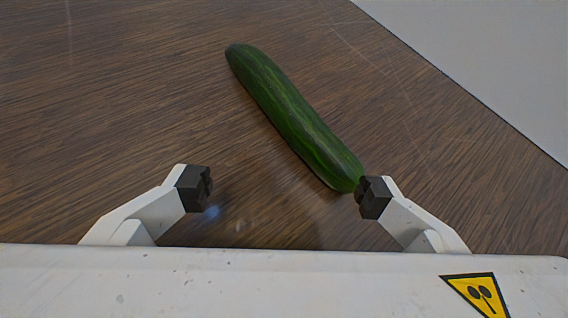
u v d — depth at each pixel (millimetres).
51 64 184
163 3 247
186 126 177
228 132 181
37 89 171
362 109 220
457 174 201
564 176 224
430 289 50
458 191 192
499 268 57
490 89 246
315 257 54
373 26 301
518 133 244
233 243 142
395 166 194
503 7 205
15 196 134
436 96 251
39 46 190
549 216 196
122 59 199
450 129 228
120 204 142
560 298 52
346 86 233
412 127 220
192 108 186
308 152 154
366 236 159
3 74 172
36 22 203
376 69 256
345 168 142
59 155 150
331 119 207
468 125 236
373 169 188
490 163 215
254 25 256
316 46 257
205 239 140
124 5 235
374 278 51
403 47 288
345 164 142
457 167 205
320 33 271
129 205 70
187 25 236
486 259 59
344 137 199
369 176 99
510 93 234
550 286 54
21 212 131
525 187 208
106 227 62
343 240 155
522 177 213
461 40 244
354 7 317
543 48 199
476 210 186
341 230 158
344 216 164
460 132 229
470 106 253
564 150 224
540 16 191
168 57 210
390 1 281
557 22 185
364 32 289
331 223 159
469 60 247
